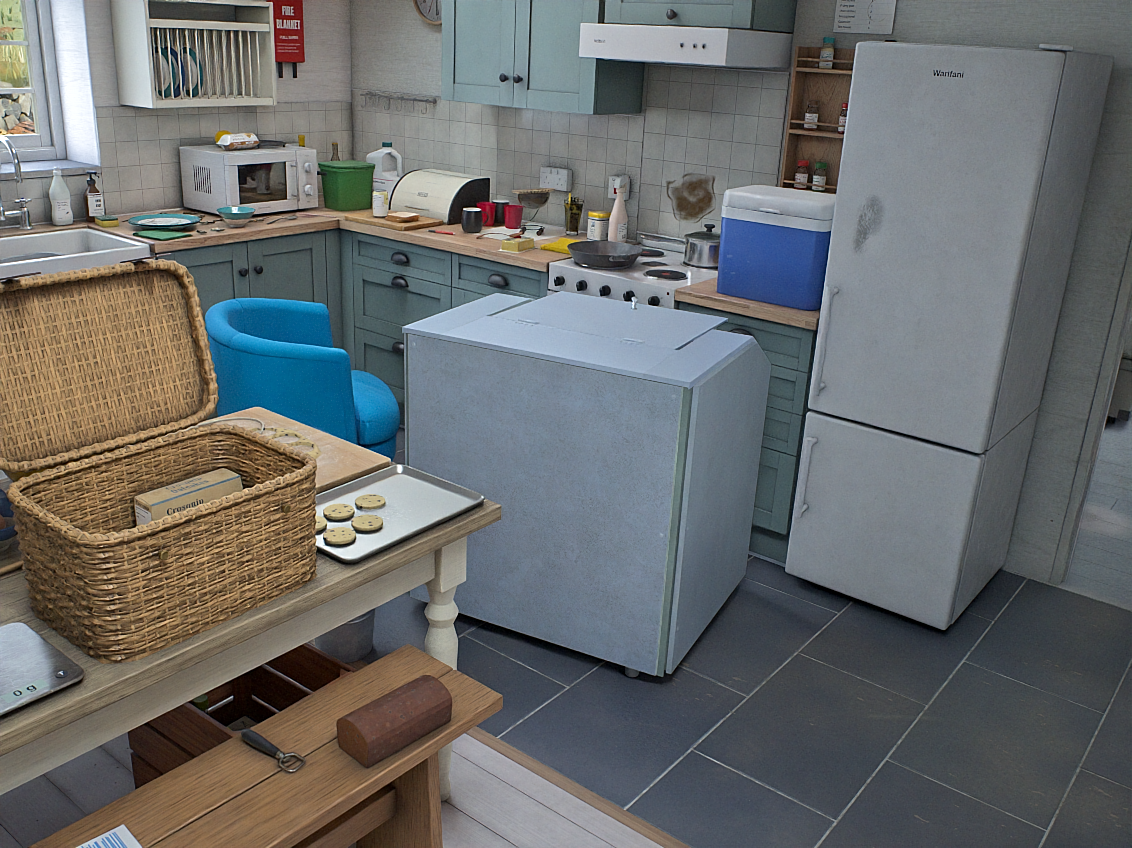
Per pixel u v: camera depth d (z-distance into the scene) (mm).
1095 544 3850
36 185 3999
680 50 3407
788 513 3436
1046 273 2997
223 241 4025
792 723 2742
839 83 3562
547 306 3169
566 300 3263
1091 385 3303
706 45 3344
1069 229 3091
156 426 1889
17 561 1855
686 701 2814
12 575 1811
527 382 2721
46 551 1584
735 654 3043
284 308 3817
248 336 3293
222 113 4555
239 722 2492
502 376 2752
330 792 1763
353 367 4672
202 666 1736
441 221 4400
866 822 2396
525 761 2548
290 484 1730
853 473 3195
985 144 2713
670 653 2804
